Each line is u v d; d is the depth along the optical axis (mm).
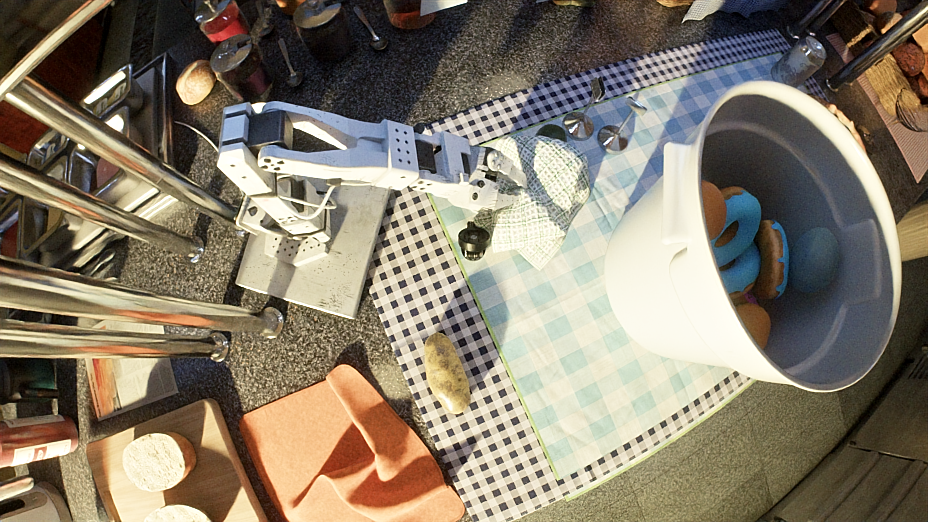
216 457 412
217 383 454
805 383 190
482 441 436
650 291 330
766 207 378
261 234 481
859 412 1170
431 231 495
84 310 173
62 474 406
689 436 1211
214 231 502
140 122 522
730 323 214
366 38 572
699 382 443
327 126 277
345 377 450
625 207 497
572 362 454
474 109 533
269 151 238
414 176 313
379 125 305
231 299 480
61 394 442
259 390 452
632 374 449
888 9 509
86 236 476
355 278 466
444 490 406
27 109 151
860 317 235
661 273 300
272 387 453
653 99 537
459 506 417
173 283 486
